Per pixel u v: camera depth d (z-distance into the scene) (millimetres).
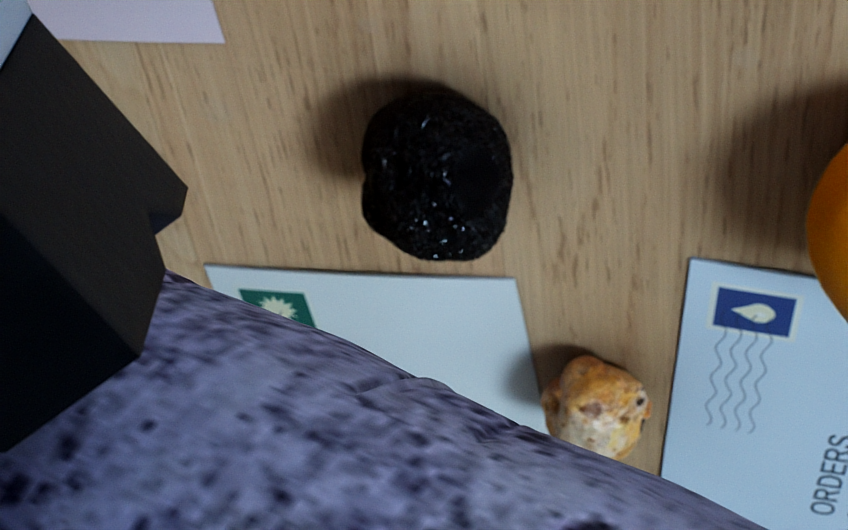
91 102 70
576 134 523
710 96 500
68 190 64
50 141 65
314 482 76
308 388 81
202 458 77
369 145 509
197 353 83
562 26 491
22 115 64
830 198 470
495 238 510
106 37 532
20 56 67
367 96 529
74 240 62
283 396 80
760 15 473
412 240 505
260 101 541
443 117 499
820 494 636
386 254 586
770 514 653
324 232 584
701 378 599
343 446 78
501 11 491
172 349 83
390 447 78
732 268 552
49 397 62
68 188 64
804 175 516
